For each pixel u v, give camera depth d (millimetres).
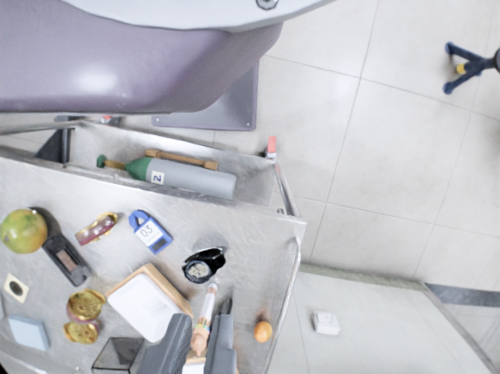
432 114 1232
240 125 1007
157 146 1009
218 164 1025
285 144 1267
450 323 1096
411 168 1292
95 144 1007
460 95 1210
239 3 63
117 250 460
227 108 993
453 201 1331
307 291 1163
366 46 1167
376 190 1317
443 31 1145
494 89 1200
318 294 1157
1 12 63
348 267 1413
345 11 1133
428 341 964
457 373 806
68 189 435
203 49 68
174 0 63
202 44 67
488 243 1389
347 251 1392
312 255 1397
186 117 1001
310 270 1341
